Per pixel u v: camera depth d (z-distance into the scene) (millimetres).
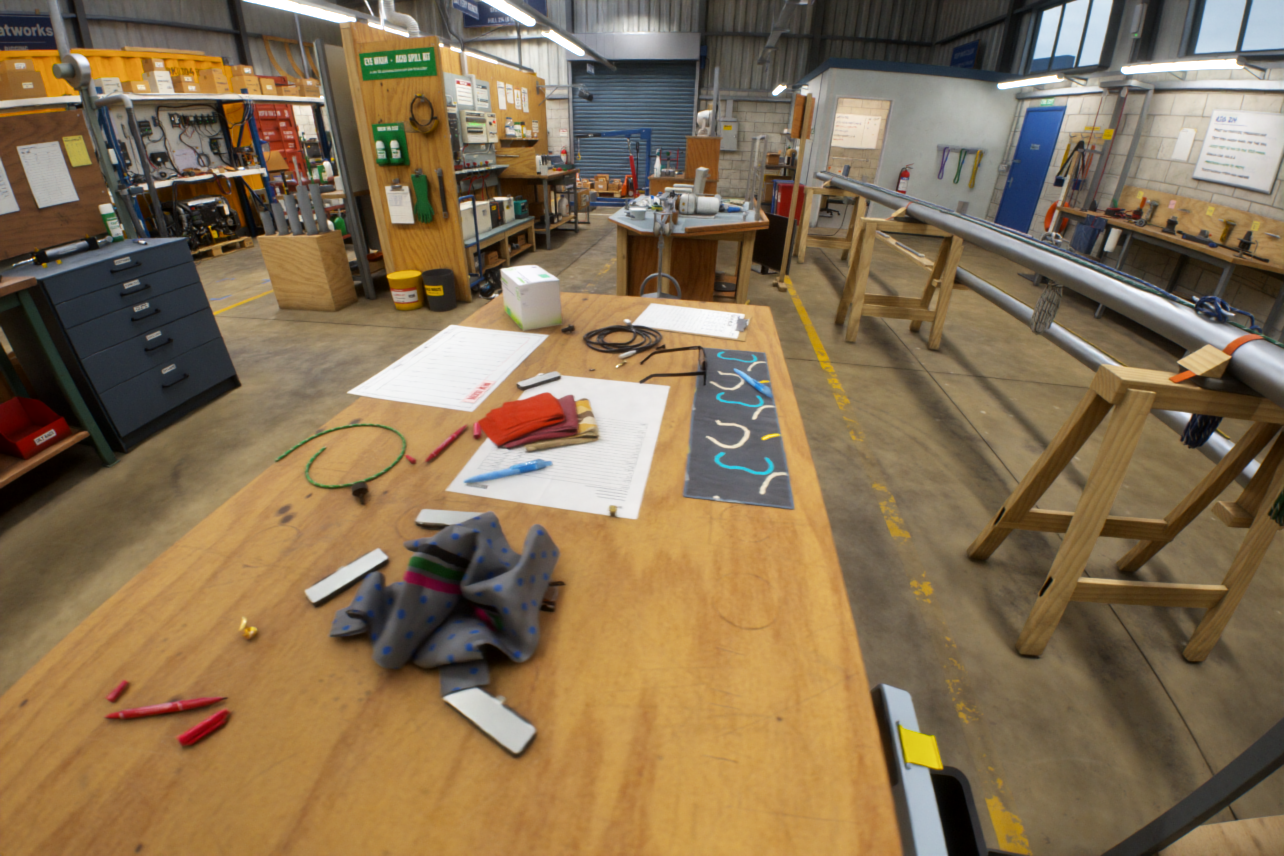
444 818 359
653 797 377
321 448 807
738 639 510
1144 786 939
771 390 1016
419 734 416
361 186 3875
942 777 867
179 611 511
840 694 454
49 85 4177
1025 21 6499
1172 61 3312
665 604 549
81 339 1838
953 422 2464
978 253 6712
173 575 555
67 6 5710
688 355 1173
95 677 428
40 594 1367
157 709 402
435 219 3750
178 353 2301
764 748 411
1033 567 1588
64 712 391
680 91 10940
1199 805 607
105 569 1492
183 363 2333
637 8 10384
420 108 3341
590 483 740
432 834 348
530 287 1257
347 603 538
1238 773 554
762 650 498
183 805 343
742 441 845
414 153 3513
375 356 3095
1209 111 3403
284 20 9801
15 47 5080
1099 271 1438
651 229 2746
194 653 467
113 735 382
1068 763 1021
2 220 1781
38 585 1397
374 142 3516
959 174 7132
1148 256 4239
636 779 390
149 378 2163
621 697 453
